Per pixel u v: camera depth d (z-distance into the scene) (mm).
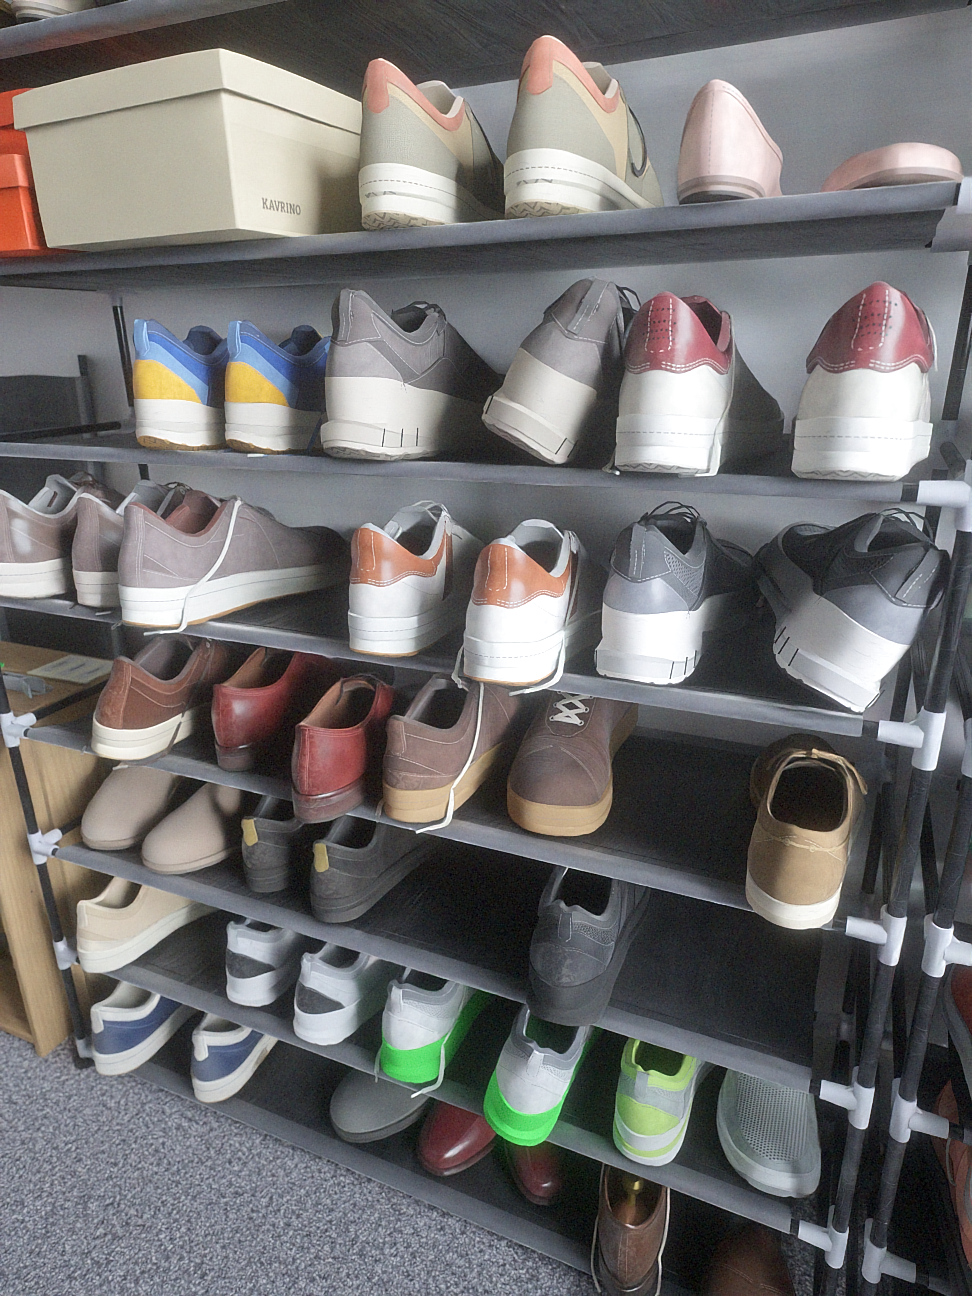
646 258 733
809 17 665
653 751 914
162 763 896
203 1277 903
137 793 1080
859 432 494
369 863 905
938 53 704
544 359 567
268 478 1127
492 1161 1003
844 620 557
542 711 839
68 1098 1119
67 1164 1030
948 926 600
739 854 736
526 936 886
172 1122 1081
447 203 603
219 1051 1055
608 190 578
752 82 762
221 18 644
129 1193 993
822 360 513
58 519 905
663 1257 894
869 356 486
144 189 618
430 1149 984
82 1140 1060
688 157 501
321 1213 965
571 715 817
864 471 500
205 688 948
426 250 646
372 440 639
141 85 585
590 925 720
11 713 990
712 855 735
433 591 723
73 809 1172
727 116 487
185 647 999
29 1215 972
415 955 844
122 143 613
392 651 696
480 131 662
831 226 544
